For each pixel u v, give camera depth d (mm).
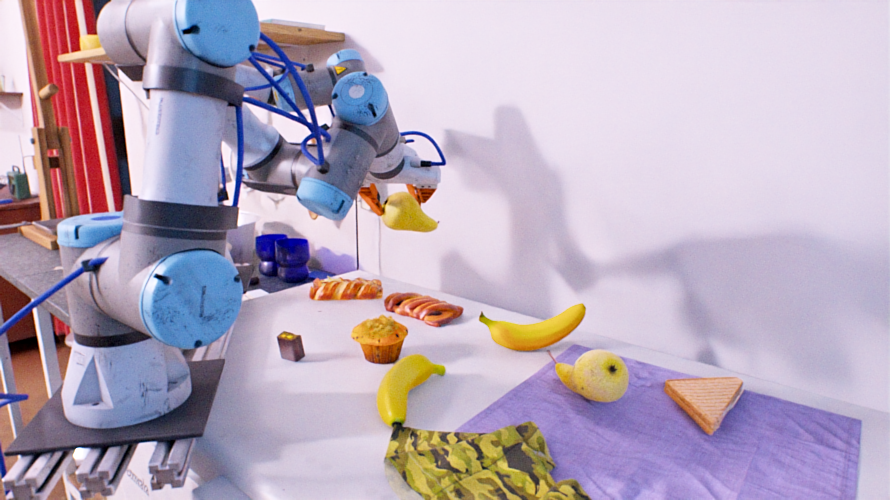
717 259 902
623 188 982
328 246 1544
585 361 681
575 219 1052
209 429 644
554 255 1095
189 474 675
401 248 1362
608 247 1020
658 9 892
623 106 957
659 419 672
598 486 552
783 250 839
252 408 691
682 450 611
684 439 632
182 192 497
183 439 570
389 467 578
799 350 847
